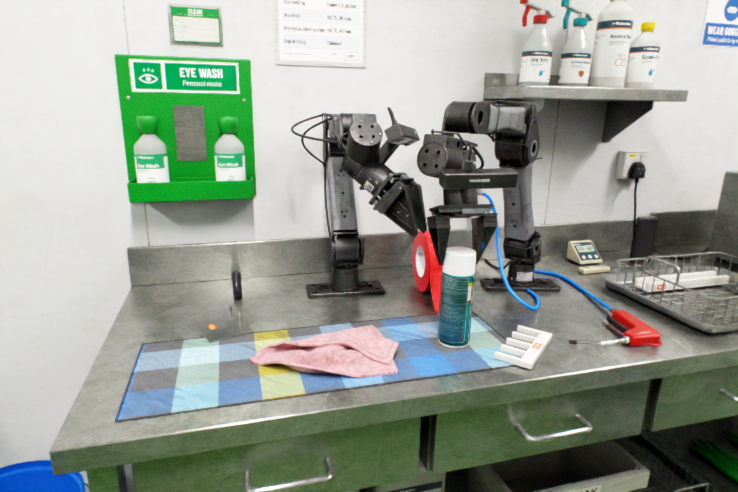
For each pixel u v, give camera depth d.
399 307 1.126
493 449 0.890
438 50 1.298
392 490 1.210
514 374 0.850
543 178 1.488
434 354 0.912
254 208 1.278
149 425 0.700
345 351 0.857
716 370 0.996
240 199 1.262
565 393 0.901
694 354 0.930
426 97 1.323
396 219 0.918
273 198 1.284
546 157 1.471
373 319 1.060
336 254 1.140
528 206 1.139
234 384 0.804
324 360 0.841
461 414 0.849
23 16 1.041
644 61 1.326
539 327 1.034
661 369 0.913
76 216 1.170
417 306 1.133
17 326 1.199
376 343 0.893
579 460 1.465
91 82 1.106
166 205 1.218
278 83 1.213
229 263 1.277
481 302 1.162
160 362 0.869
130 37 1.103
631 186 1.584
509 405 0.872
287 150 1.262
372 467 0.827
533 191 1.490
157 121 1.112
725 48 1.541
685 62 1.515
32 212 1.143
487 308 1.128
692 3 1.467
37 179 1.128
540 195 1.501
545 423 0.907
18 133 1.094
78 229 1.178
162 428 0.694
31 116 1.092
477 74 1.345
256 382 0.811
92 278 1.216
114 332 0.981
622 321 1.039
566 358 0.907
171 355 0.894
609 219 1.595
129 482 1.386
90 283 1.218
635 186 1.527
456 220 1.446
